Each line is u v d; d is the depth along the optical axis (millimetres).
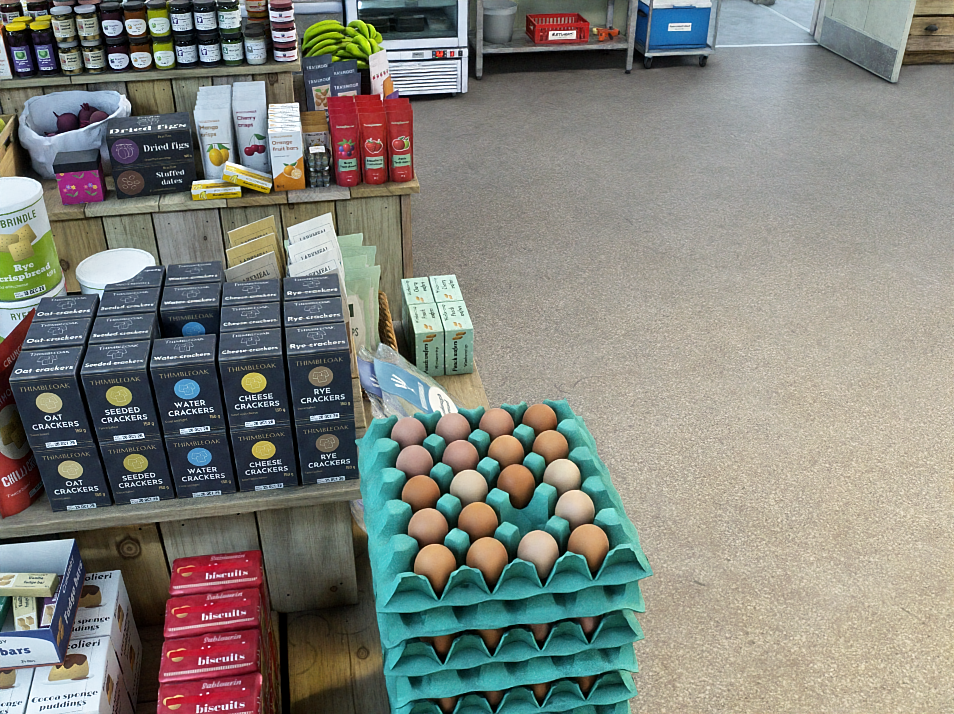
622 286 3769
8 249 1436
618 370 3267
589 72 6213
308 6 5304
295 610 1540
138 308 1338
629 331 3483
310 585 1515
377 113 2925
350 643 1493
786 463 2853
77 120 3039
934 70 6435
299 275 1544
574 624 1047
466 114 5478
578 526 1045
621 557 1006
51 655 1200
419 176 4691
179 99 3173
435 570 966
